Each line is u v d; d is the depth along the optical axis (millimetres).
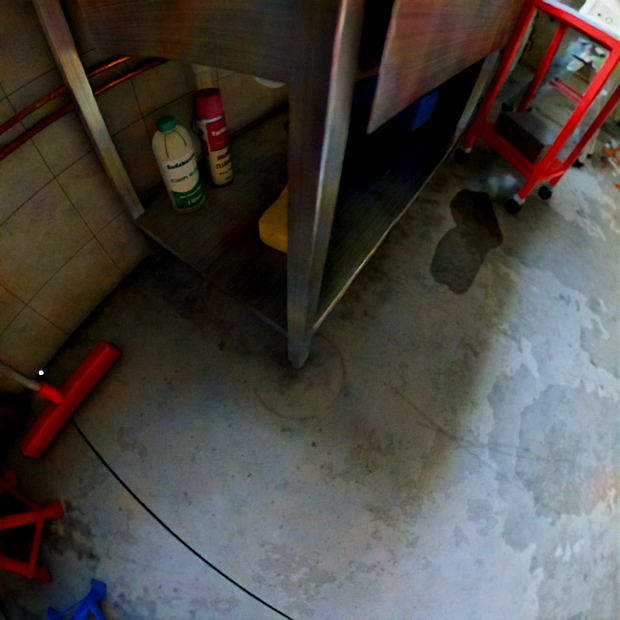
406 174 809
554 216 1141
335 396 706
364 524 571
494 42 445
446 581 503
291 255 342
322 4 114
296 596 483
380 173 746
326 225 299
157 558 490
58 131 403
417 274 890
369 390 719
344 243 664
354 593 492
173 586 463
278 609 465
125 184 576
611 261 1064
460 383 740
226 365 720
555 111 2043
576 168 1468
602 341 841
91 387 641
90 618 380
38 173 415
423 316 825
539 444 666
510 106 1579
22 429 566
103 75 408
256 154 799
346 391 714
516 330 829
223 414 665
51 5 213
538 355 795
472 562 524
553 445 664
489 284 901
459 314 838
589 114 1184
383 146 863
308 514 576
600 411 714
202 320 768
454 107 1011
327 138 193
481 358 778
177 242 634
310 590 492
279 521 564
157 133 498
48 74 315
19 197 402
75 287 652
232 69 220
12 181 372
